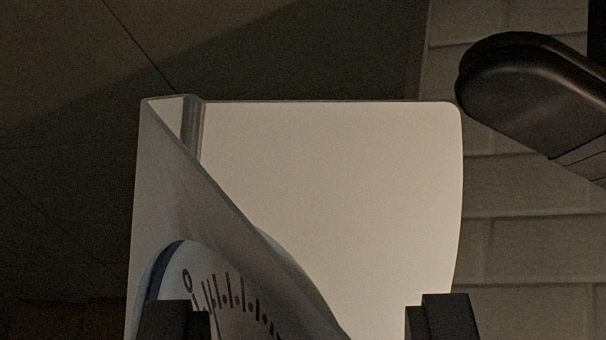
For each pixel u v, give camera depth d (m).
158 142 0.135
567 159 0.860
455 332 0.119
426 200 0.158
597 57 0.873
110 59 2.102
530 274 1.363
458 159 0.156
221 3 1.896
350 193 0.154
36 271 3.119
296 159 0.149
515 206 1.417
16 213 2.791
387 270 0.163
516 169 1.444
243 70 2.067
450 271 0.166
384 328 0.168
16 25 2.048
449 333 0.119
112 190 2.595
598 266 1.337
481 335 1.346
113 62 2.110
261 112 0.144
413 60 1.589
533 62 0.769
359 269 0.161
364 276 0.162
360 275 0.162
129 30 2.007
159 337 0.120
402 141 0.152
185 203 0.131
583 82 0.783
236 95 2.148
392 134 0.151
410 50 1.600
